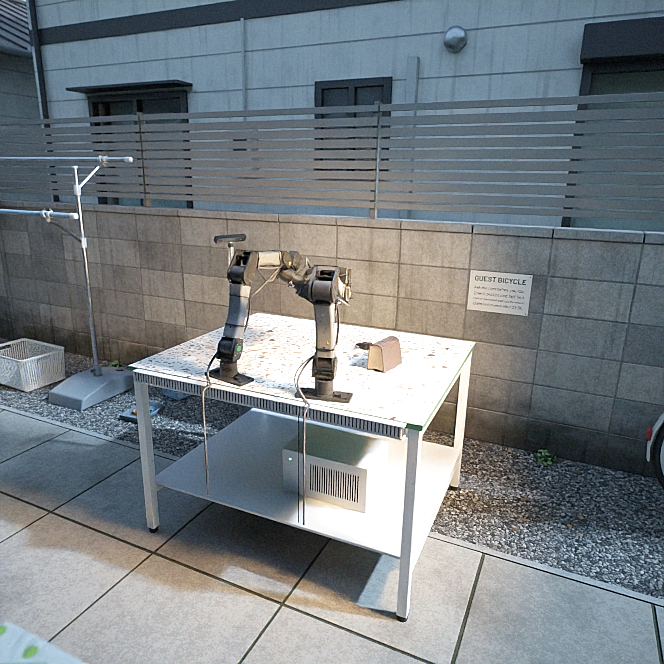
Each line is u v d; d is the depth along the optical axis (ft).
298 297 11.153
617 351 8.766
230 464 7.729
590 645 5.715
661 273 8.222
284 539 7.299
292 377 6.402
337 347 7.572
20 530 7.406
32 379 12.079
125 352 13.823
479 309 9.560
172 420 10.784
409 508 5.549
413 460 5.387
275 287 11.336
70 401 11.238
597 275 8.614
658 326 8.429
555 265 8.849
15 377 12.051
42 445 9.699
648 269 8.284
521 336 9.373
